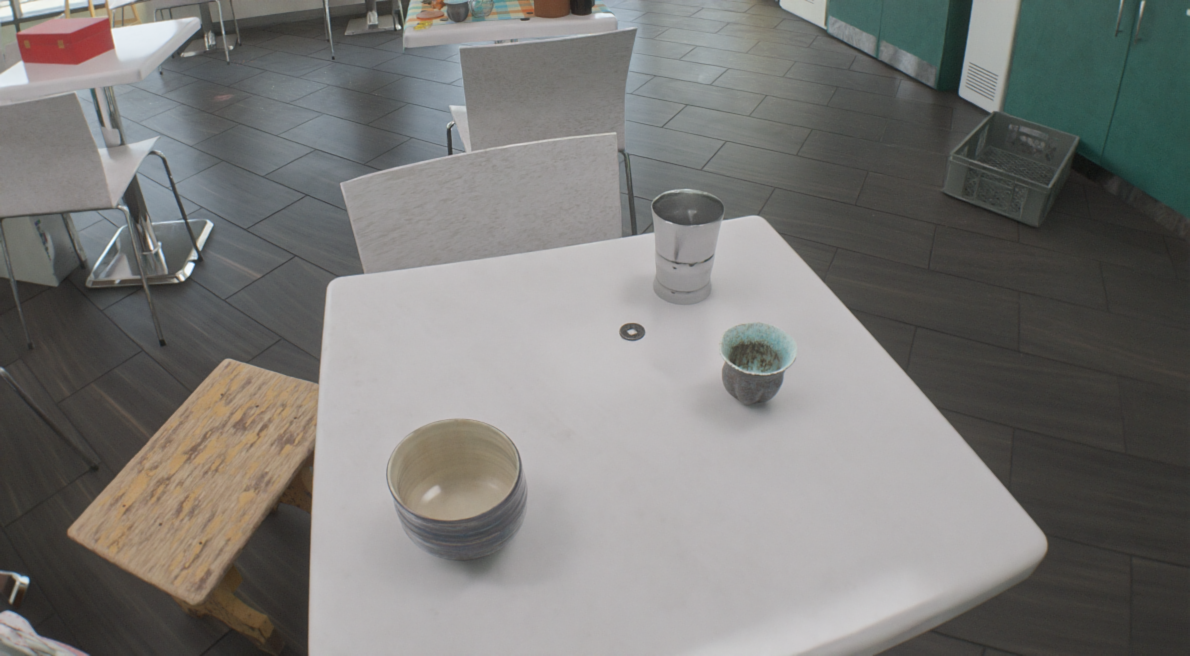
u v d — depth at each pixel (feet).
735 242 2.814
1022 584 3.207
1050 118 8.214
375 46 14.553
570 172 3.692
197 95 12.346
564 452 1.868
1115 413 4.271
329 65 13.510
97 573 3.606
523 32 6.085
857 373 2.048
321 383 2.164
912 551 1.421
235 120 11.069
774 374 1.849
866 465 1.705
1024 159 8.384
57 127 5.030
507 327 2.402
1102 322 5.274
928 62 10.968
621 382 2.121
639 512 1.656
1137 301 5.434
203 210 8.295
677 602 1.397
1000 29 9.363
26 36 5.984
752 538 1.542
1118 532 3.318
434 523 1.399
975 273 6.271
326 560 1.530
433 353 2.286
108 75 5.563
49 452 4.549
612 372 2.166
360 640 1.324
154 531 2.865
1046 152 8.133
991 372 4.994
